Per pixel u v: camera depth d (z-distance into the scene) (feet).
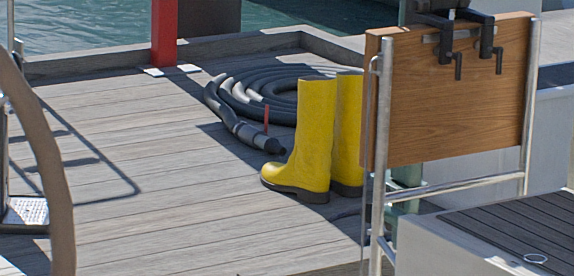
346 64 21.149
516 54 12.368
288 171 16.377
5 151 15.281
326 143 16.004
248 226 15.536
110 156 17.357
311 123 15.968
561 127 15.824
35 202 15.706
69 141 17.789
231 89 19.616
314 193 16.140
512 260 10.893
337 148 16.388
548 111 15.669
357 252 14.363
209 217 15.728
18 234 15.137
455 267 11.108
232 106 18.942
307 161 16.114
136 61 20.682
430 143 12.146
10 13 19.920
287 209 16.015
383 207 11.946
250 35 21.532
